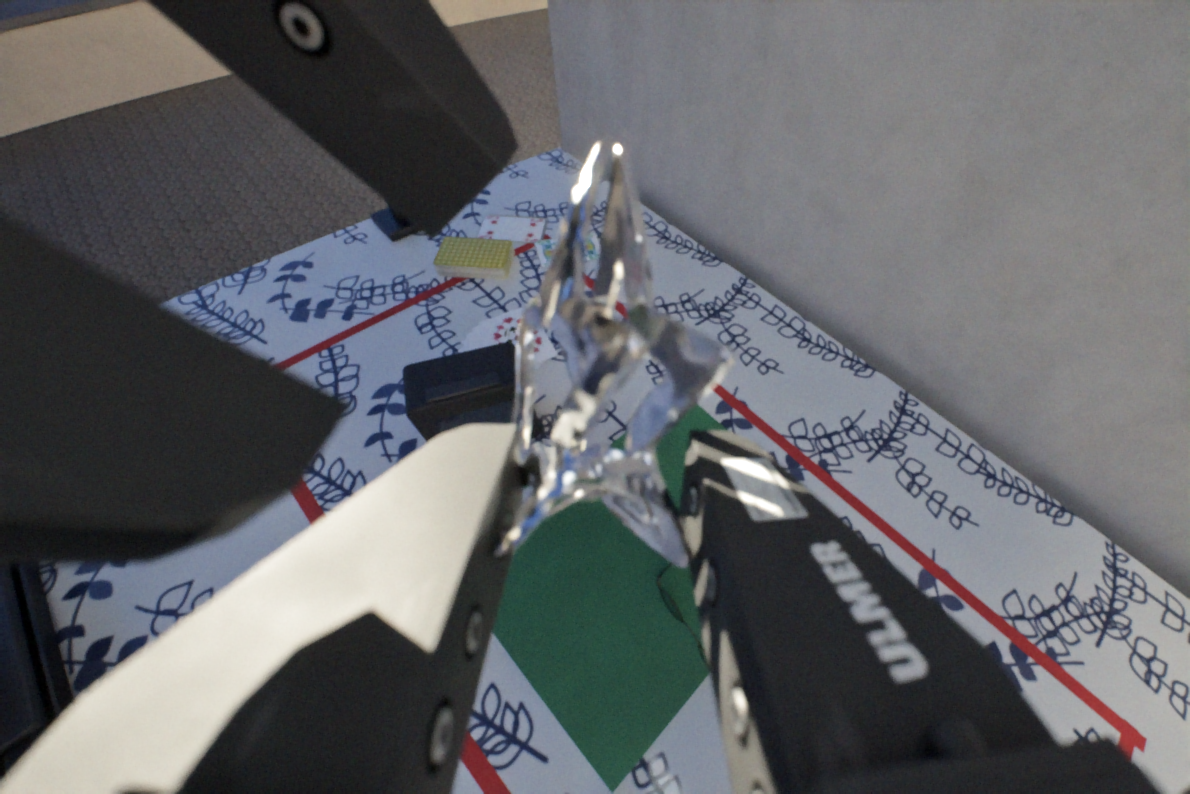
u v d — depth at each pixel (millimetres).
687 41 518
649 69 579
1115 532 486
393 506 71
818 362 540
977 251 429
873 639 58
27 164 1956
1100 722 354
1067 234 371
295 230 1872
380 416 438
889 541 424
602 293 101
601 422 462
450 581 59
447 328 509
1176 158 299
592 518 402
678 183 662
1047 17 305
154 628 319
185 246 1757
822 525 79
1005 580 414
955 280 460
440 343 496
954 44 352
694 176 632
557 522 396
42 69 2034
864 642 58
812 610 62
